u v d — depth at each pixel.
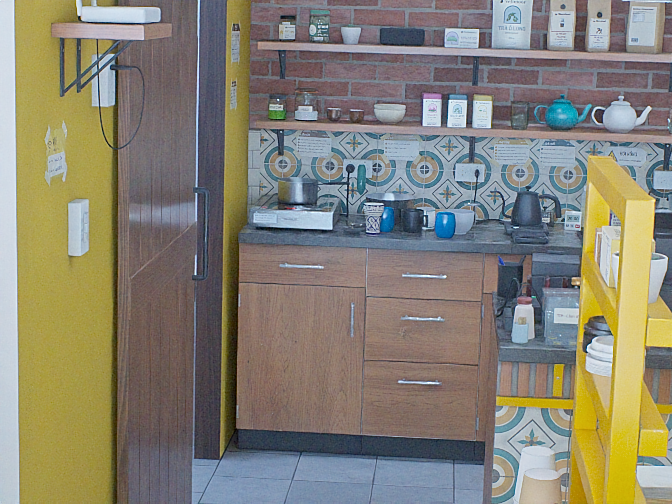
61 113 3.136
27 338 2.950
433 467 5.657
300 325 5.635
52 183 3.088
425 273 5.559
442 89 6.004
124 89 3.585
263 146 6.101
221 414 5.672
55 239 3.131
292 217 5.609
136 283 3.732
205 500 5.216
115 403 3.786
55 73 3.075
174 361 4.351
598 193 2.498
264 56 6.039
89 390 3.496
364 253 5.565
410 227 5.657
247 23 5.930
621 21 5.896
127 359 3.706
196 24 4.482
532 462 2.516
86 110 3.352
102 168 3.532
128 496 3.774
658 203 5.889
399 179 6.079
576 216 5.851
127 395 3.723
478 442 5.732
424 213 5.770
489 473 4.101
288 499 5.252
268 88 6.062
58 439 3.227
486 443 4.436
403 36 5.829
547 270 4.245
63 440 3.271
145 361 3.919
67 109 3.184
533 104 5.987
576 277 4.007
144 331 3.889
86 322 3.438
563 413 3.854
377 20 5.977
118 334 3.697
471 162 6.038
